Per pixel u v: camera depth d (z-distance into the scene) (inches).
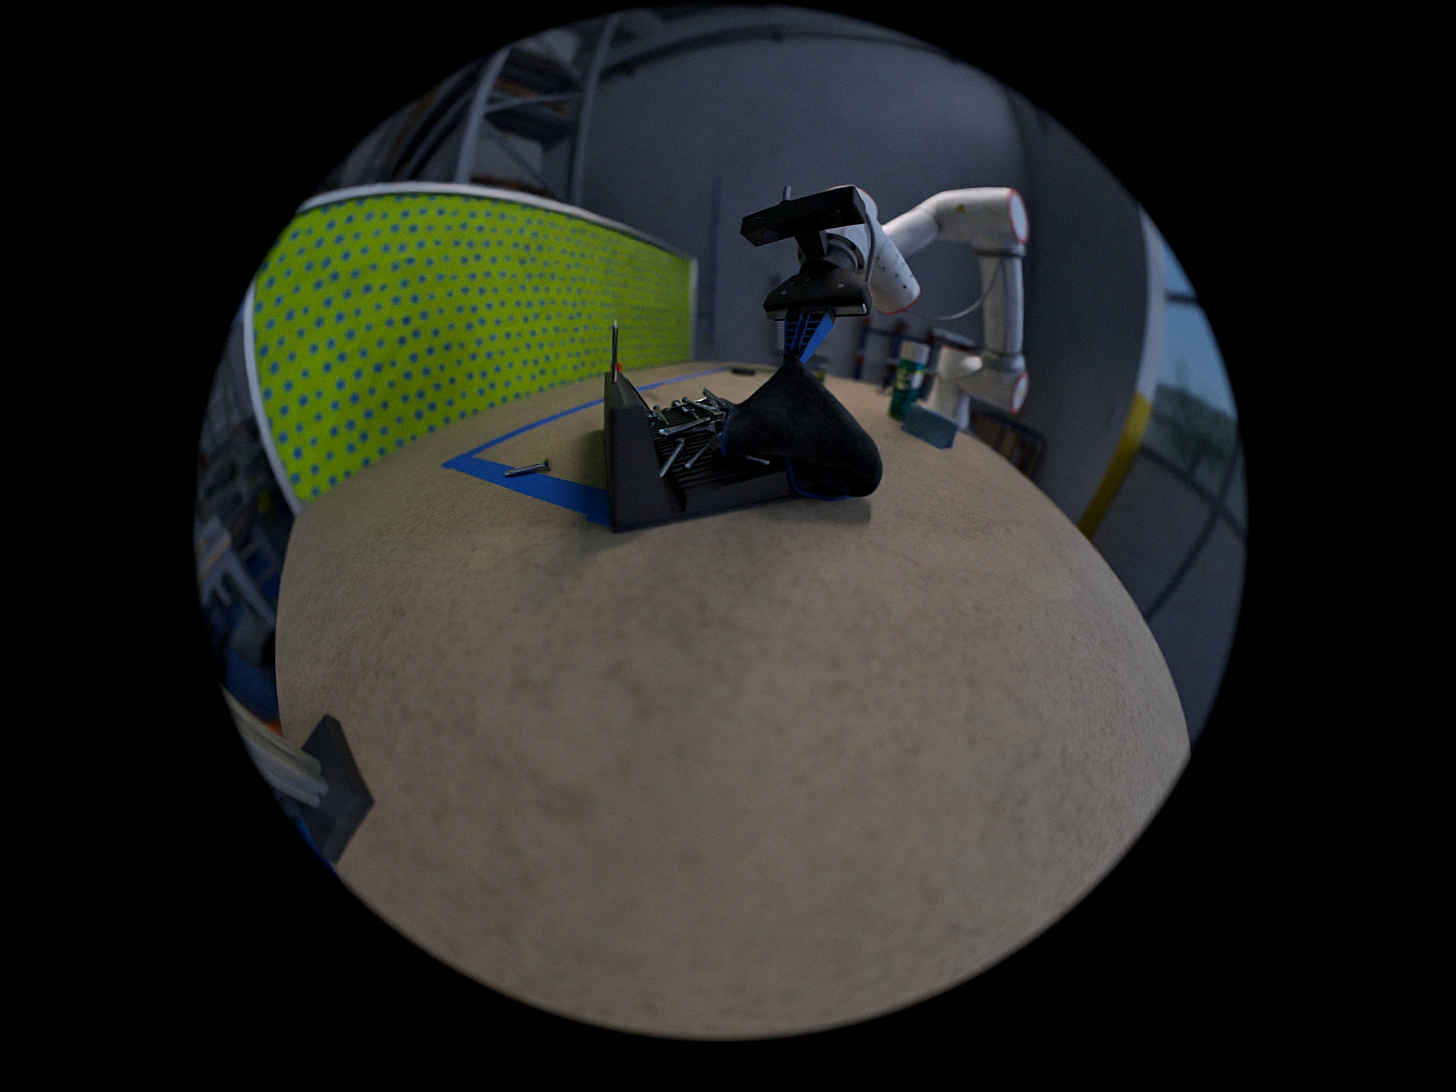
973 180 34.26
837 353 107.84
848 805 2.57
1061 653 3.77
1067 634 4.16
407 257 8.53
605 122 52.26
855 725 3.62
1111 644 3.28
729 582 6.29
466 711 3.13
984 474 13.55
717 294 109.67
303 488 7.14
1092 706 2.30
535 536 7.22
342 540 5.80
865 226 7.53
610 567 6.47
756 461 9.00
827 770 3.07
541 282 22.90
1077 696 2.71
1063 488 51.13
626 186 82.00
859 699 4.00
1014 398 16.85
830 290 8.04
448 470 11.06
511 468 10.97
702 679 4.38
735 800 2.77
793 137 50.59
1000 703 3.35
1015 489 12.25
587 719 3.58
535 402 24.10
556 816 2.23
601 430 15.17
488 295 18.08
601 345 36.29
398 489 9.42
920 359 18.19
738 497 8.61
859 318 95.52
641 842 2.16
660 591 5.97
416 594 4.87
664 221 92.46
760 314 109.49
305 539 5.17
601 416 17.84
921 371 18.79
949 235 11.57
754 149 59.20
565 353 30.95
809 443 7.83
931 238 12.06
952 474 12.75
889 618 5.42
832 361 110.68
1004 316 12.86
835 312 8.53
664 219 91.77
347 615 3.58
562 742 3.19
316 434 7.51
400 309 10.74
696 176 74.00
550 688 3.90
